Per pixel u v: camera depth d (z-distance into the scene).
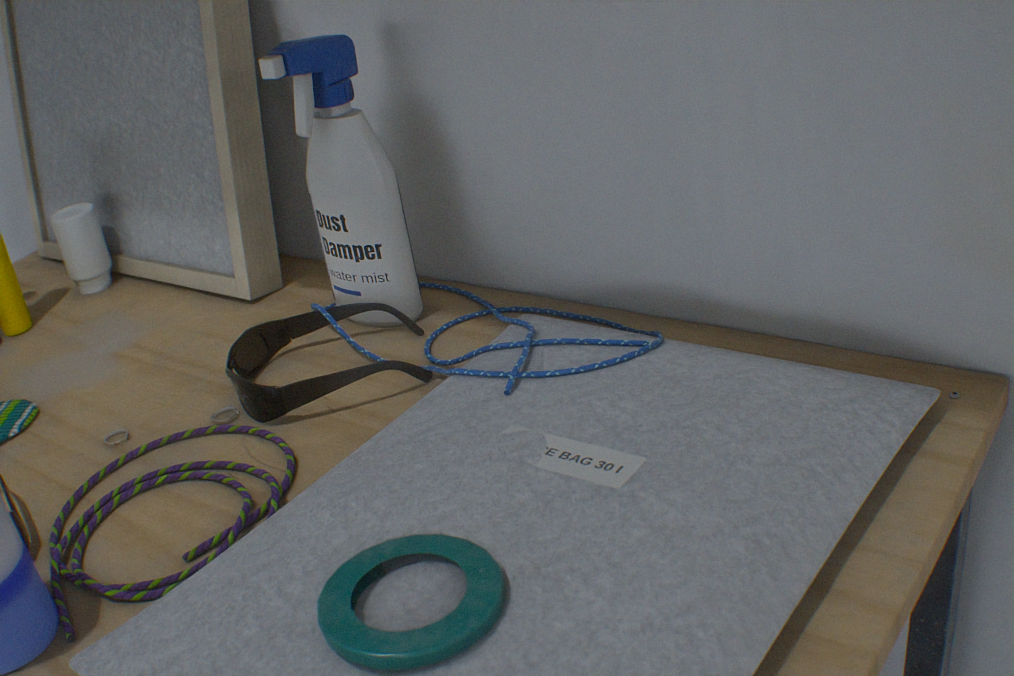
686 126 0.716
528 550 0.515
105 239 1.075
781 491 0.535
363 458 0.629
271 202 1.026
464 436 0.615
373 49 0.854
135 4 0.921
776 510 0.522
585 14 0.721
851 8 0.606
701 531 0.509
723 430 0.583
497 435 0.608
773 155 0.686
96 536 0.648
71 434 0.776
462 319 0.843
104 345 0.917
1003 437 0.673
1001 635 0.743
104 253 1.032
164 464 0.717
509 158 0.823
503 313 0.846
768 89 0.666
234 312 0.934
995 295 0.633
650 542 0.506
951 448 0.592
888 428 0.590
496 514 0.542
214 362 0.849
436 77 0.828
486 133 0.825
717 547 0.499
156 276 1.020
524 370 0.690
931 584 0.696
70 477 0.719
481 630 0.464
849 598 0.500
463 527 0.536
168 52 0.912
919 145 0.620
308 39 0.762
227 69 0.871
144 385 0.832
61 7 0.999
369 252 0.823
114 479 0.708
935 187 0.627
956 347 0.667
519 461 0.580
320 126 0.799
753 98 0.676
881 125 0.630
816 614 0.494
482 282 0.904
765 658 0.475
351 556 0.535
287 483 0.665
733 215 0.727
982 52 0.569
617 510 0.531
